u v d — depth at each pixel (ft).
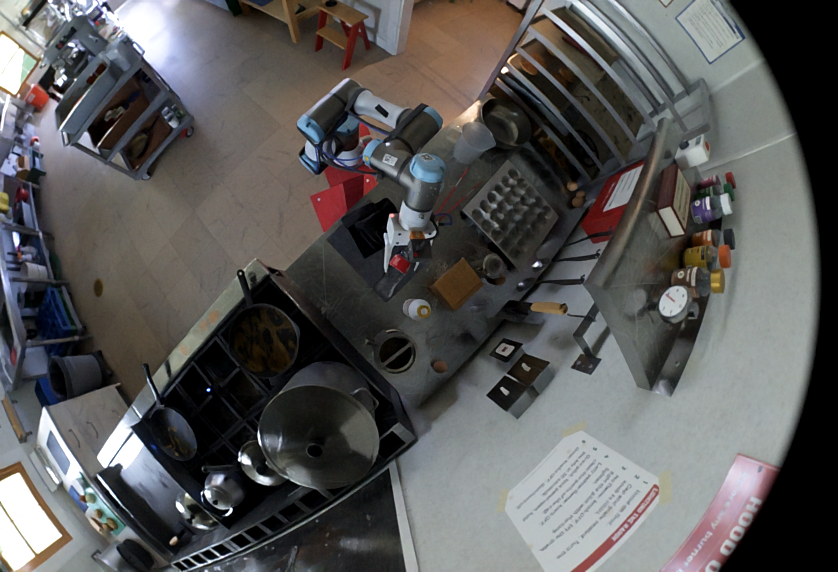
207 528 2.654
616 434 0.900
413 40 6.355
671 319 0.716
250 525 2.397
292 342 2.970
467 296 2.769
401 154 1.609
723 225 0.741
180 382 3.048
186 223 6.067
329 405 2.051
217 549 2.616
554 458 1.146
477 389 2.465
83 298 5.962
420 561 1.132
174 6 6.581
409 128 1.643
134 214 6.083
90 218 6.085
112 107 4.232
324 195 6.057
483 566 0.841
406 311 2.784
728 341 0.486
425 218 1.779
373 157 1.679
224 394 3.098
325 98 1.843
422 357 3.014
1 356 2.959
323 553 1.710
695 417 0.500
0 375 2.654
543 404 1.589
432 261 3.065
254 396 3.730
